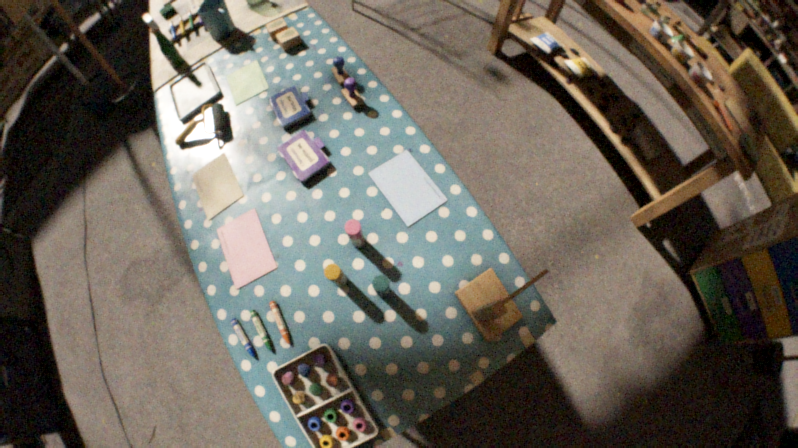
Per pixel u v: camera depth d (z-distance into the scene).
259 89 0.757
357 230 0.556
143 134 1.554
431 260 0.639
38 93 1.839
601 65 1.779
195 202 0.666
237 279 0.617
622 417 1.160
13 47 1.089
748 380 1.150
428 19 1.817
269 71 0.779
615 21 0.902
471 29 1.799
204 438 1.109
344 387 0.565
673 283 1.349
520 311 0.613
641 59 0.909
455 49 1.730
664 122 1.670
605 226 1.429
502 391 1.215
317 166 0.672
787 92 2.078
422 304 0.615
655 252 1.397
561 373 1.233
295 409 0.539
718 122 0.702
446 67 1.680
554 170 1.506
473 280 0.610
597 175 1.510
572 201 1.461
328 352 0.583
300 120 0.721
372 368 0.579
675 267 1.375
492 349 0.592
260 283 0.618
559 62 1.513
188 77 0.772
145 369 1.178
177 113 0.728
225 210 0.661
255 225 0.650
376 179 0.683
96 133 1.578
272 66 0.785
